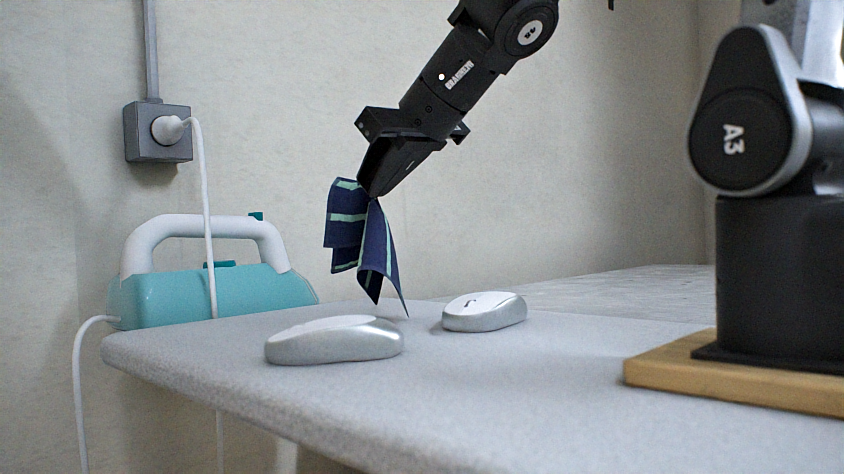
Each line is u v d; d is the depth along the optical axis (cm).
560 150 156.5
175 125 79.9
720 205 36.3
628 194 179.7
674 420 30.0
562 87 157.6
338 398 36.4
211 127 93.7
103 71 83.4
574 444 27.3
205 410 92.4
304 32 105.2
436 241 126.0
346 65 111.2
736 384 32.0
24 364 76.7
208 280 76.3
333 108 109.1
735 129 33.4
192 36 91.9
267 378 42.1
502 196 140.6
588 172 165.3
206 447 92.4
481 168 135.8
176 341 58.5
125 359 57.5
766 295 33.8
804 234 32.9
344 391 37.9
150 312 70.1
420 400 35.2
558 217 155.5
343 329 45.8
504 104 141.6
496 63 53.2
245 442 96.7
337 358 45.7
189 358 50.1
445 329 58.8
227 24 95.7
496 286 138.7
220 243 94.4
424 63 124.4
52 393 78.7
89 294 81.8
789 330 33.3
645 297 98.5
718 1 209.6
